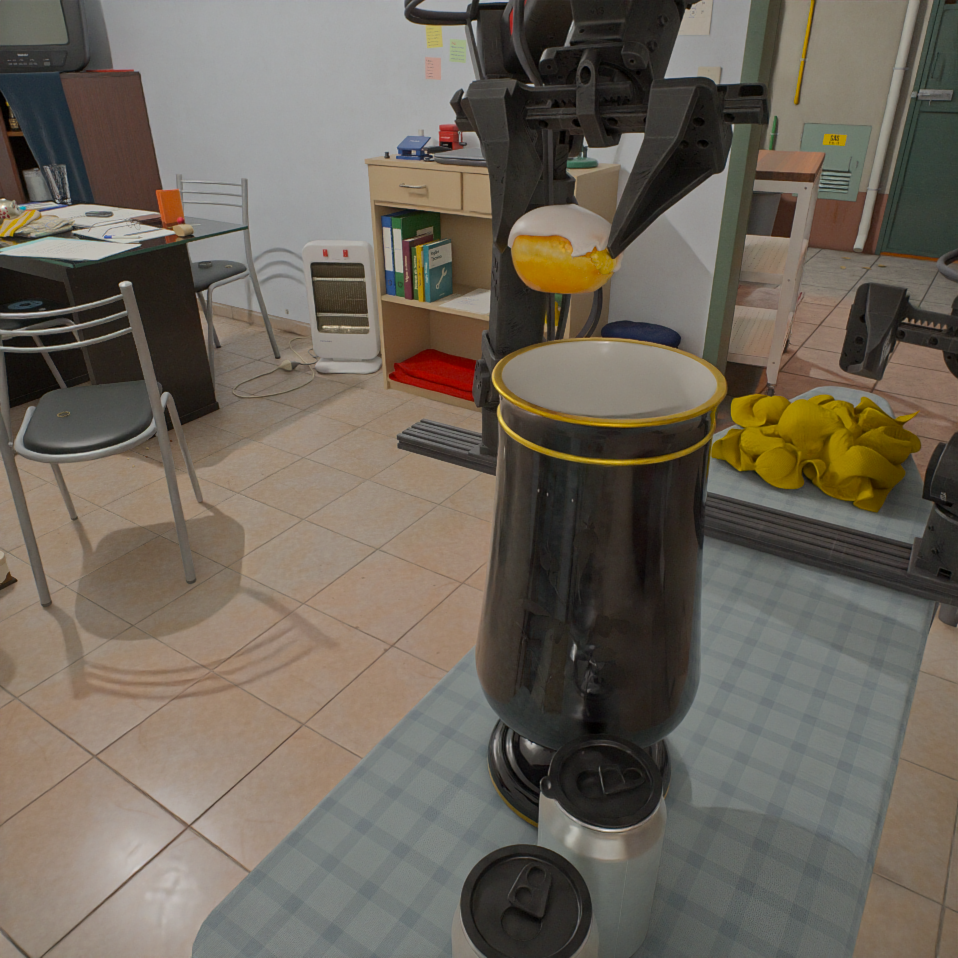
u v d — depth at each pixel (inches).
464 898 13.26
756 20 91.78
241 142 146.83
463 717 23.19
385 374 132.22
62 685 71.53
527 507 15.87
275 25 131.22
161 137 158.70
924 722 66.90
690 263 108.69
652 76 15.39
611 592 15.86
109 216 117.84
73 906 52.88
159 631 78.18
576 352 18.08
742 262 123.49
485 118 15.99
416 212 123.82
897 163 207.15
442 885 18.51
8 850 56.64
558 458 14.90
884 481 33.64
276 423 121.98
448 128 116.00
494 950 12.48
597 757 16.03
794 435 35.49
